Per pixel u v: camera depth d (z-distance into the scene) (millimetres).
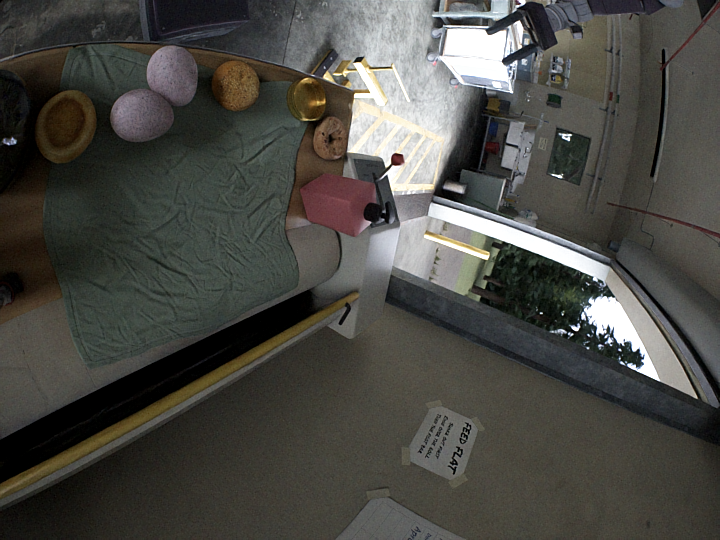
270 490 371
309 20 1076
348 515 355
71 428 195
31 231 128
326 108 447
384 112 2033
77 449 140
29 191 113
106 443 178
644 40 1939
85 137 134
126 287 255
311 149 464
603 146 3568
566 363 748
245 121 330
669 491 250
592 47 2940
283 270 475
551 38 354
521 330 822
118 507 209
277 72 330
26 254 127
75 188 167
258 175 392
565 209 4585
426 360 786
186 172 290
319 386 636
